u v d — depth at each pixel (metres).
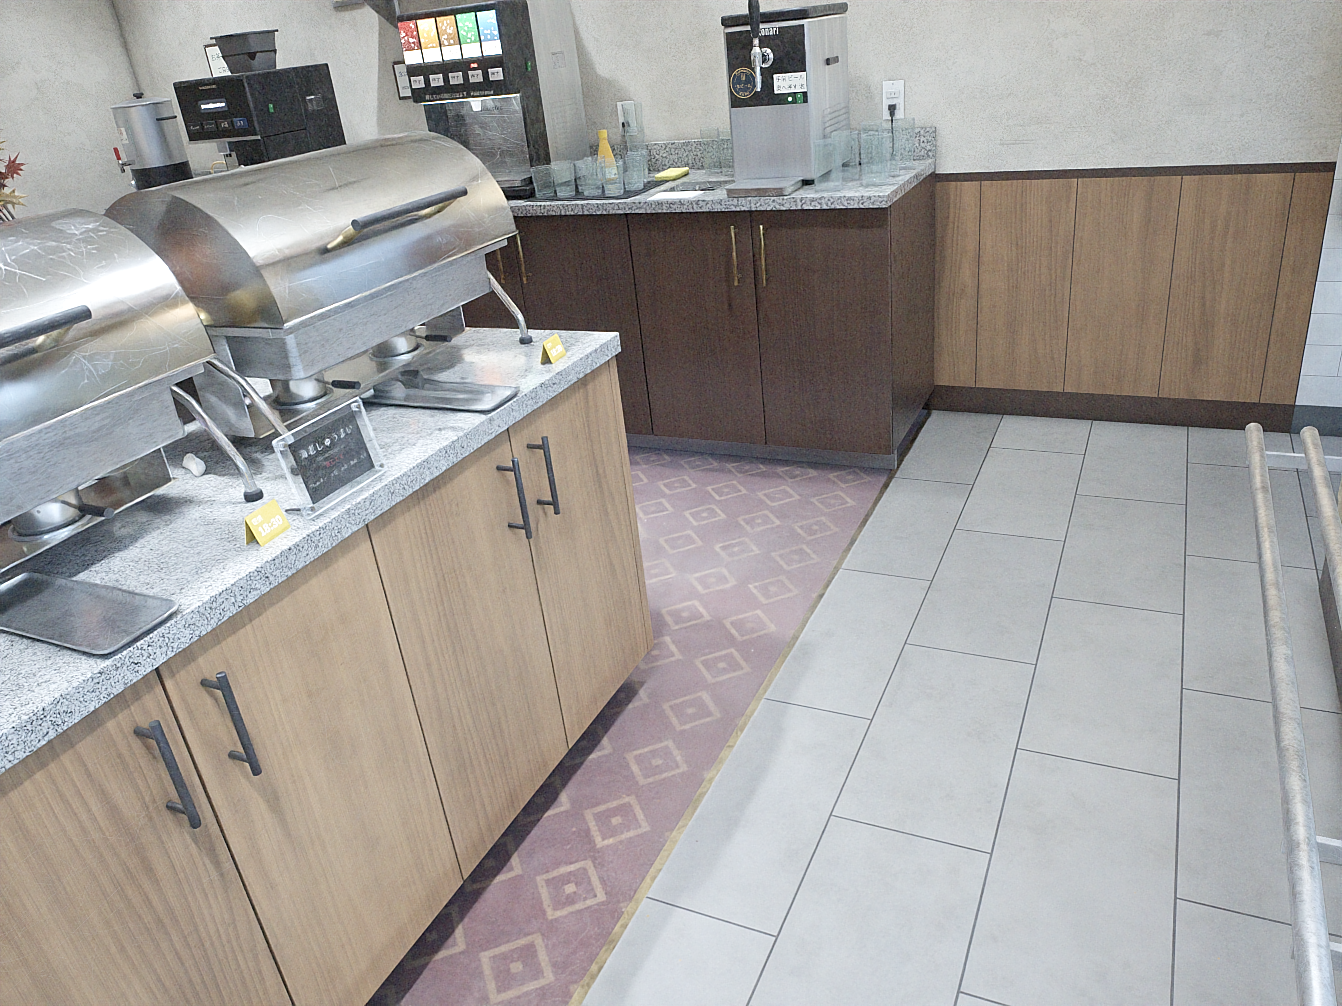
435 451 1.508
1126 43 2.913
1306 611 2.318
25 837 0.997
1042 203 3.204
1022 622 2.402
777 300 3.076
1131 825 1.795
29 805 0.998
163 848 1.149
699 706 2.243
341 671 1.387
